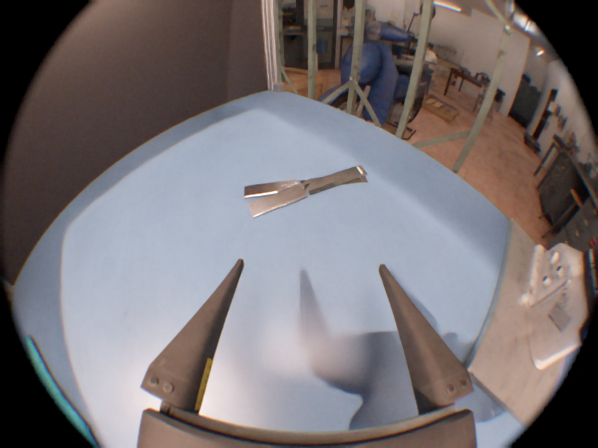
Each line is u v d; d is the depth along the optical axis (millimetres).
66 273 174
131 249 213
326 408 121
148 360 133
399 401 117
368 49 791
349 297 184
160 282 188
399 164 309
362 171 285
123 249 212
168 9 192
